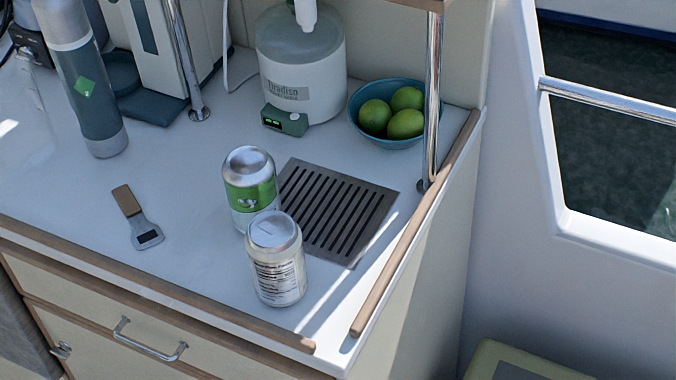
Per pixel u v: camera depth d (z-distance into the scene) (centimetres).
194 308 100.6
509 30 113.6
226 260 105.1
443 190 112.4
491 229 145.0
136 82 125.4
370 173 114.1
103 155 117.8
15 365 154.1
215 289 102.1
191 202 112.2
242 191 99.1
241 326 97.8
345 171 114.6
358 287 101.2
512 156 130.2
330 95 117.2
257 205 101.1
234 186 98.8
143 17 113.9
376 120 113.9
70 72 106.3
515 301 156.6
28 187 115.8
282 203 110.9
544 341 161.4
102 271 105.4
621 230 137.8
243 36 132.7
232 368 106.7
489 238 147.0
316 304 99.8
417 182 111.9
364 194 111.2
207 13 121.6
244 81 128.3
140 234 108.3
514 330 163.5
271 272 93.2
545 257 143.6
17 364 152.9
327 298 100.3
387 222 108.0
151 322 108.4
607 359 156.1
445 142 117.4
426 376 147.6
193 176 115.5
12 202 114.0
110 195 113.9
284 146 118.6
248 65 131.5
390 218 108.4
